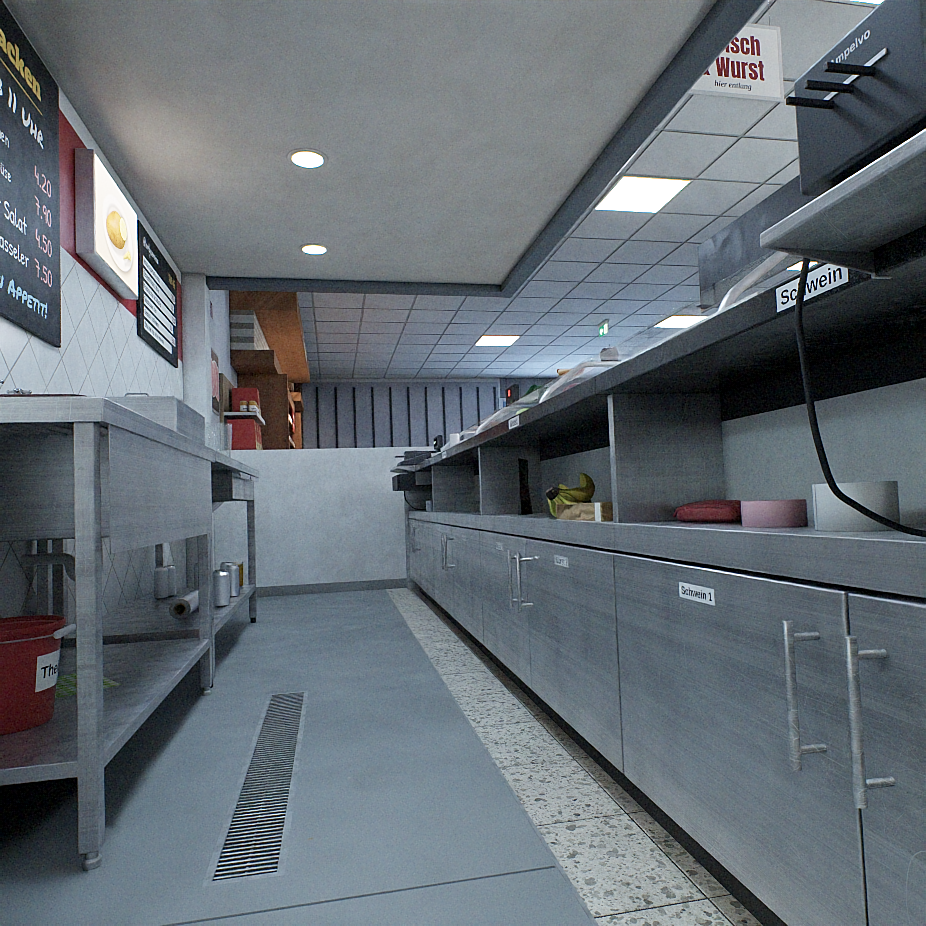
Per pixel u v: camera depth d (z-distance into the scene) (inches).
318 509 197.74
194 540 182.71
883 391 37.96
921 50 18.06
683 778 42.07
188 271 184.95
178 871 47.22
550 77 105.64
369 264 184.79
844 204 21.11
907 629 25.26
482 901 42.34
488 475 99.11
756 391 49.25
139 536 58.07
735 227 73.44
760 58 118.90
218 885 45.27
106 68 99.57
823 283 27.93
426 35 95.10
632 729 49.19
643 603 46.86
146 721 81.53
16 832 53.99
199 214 149.70
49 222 95.95
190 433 107.50
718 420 53.71
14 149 85.70
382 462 202.20
